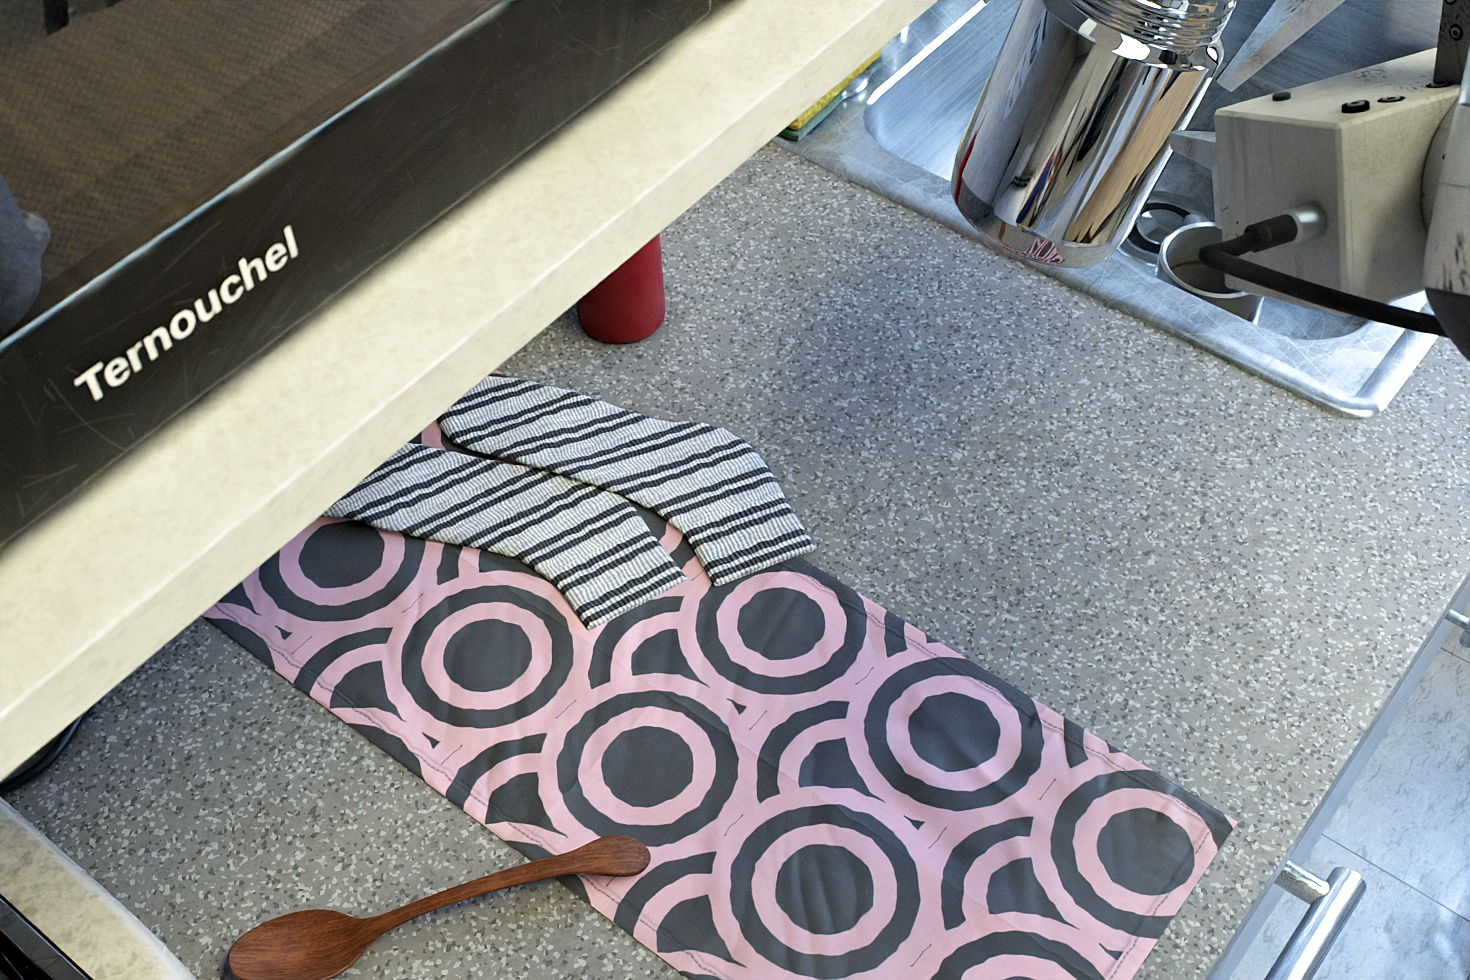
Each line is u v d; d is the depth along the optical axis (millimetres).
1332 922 1020
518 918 821
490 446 1007
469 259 456
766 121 506
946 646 916
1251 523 967
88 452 385
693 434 1012
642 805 858
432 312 444
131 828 856
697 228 1134
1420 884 1814
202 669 916
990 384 1039
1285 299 578
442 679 909
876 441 1011
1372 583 939
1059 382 1039
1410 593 934
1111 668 906
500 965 806
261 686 909
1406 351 1045
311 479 414
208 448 415
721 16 524
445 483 991
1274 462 996
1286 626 922
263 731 891
